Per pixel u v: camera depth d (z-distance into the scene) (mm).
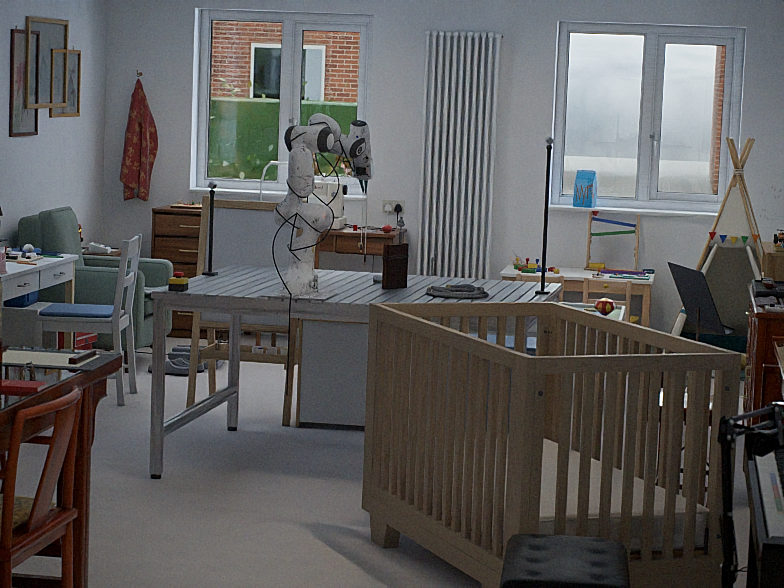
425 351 6974
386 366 7308
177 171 13071
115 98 13083
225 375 11292
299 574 6917
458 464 6698
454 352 6736
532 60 12636
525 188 12730
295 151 8172
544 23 12599
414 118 12792
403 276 8790
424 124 12691
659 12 12481
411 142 12811
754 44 12412
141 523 7588
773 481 5282
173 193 13091
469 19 12670
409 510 7096
